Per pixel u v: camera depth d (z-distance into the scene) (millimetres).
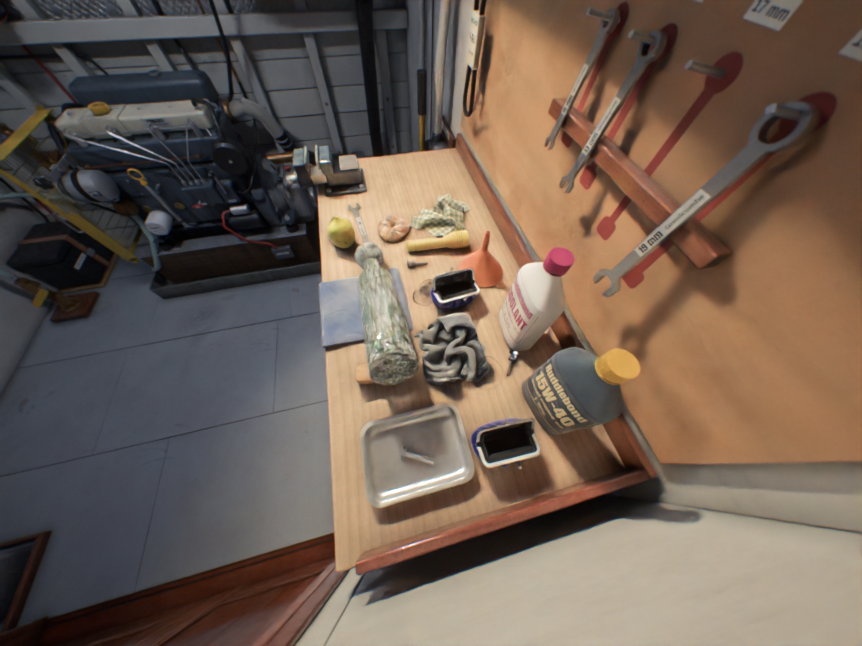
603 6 351
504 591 305
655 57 294
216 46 1309
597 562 310
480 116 752
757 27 226
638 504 458
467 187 873
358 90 1582
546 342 594
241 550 1086
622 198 378
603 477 446
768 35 221
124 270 1791
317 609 383
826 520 254
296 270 1741
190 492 1180
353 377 544
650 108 320
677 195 310
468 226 779
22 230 1581
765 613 184
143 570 1048
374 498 423
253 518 1139
